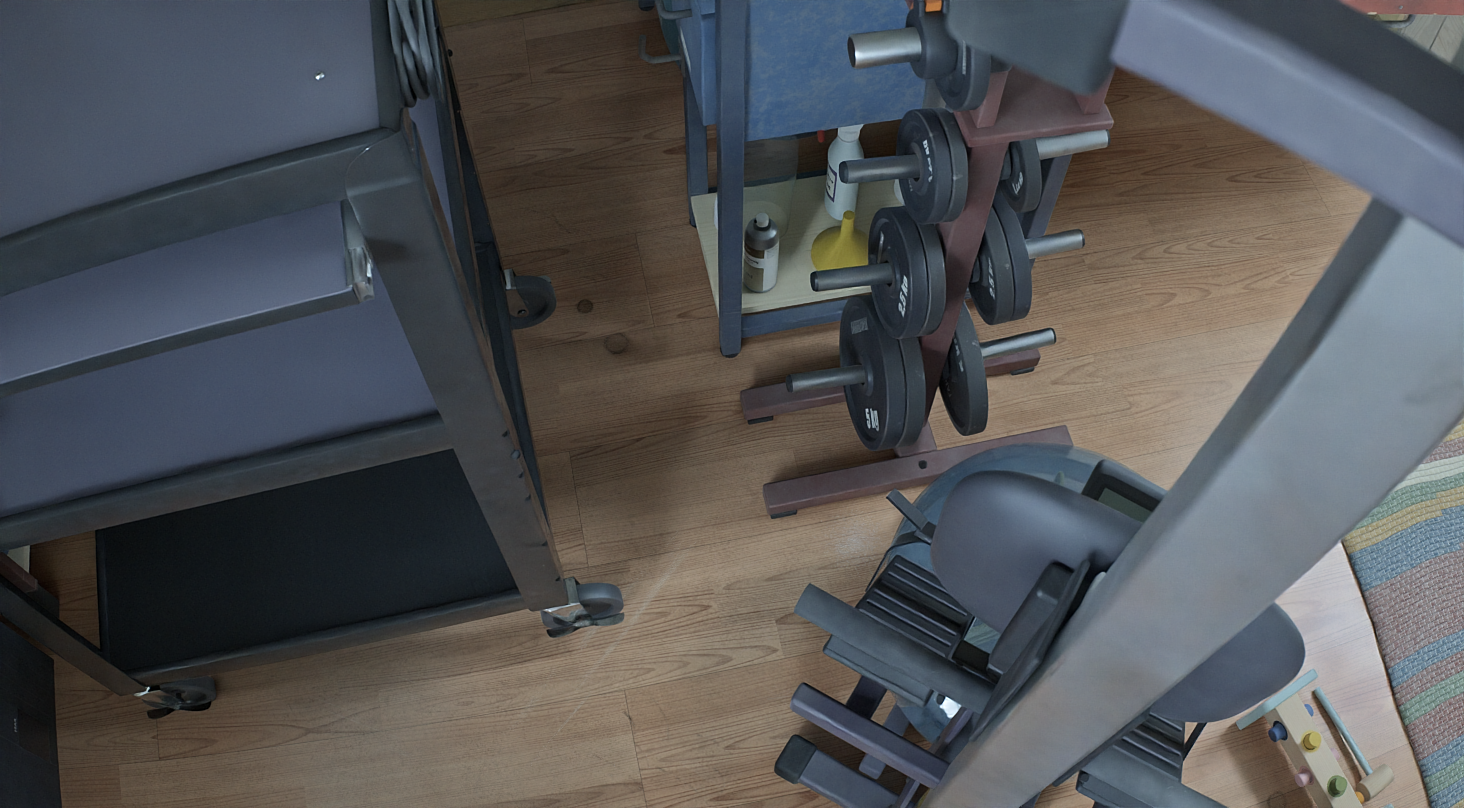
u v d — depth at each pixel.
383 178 0.780
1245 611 0.525
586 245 2.006
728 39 1.293
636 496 1.788
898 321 1.450
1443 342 0.332
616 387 1.876
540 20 2.269
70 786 1.543
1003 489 0.797
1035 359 1.859
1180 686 0.842
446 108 1.264
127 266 0.820
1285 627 0.741
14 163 0.758
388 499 1.570
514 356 1.669
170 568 1.516
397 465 1.594
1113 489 0.955
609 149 2.107
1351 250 0.365
